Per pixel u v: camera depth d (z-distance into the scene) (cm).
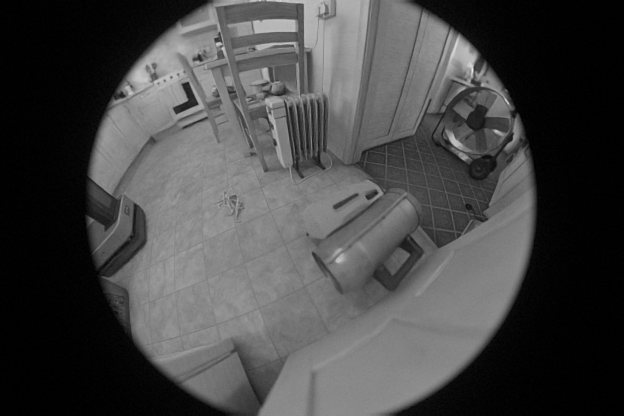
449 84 161.4
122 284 49.0
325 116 75.5
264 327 47.1
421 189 87.9
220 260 64.1
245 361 38.1
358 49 46.3
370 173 97.9
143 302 46.0
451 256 38.2
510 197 51.6
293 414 10.8
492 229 25.2
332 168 101.7
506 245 16.9
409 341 18.1
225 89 70.1
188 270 59.9
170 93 137.2
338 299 53.6
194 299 51.6
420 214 51.3
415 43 51.7
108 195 50.6
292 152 84.1
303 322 48.5
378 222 47.4
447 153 117.8
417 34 47.1
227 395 20.7
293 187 91.8
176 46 119.9
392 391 9.9
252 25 130.6
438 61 67.1
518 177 48.0
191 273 59.1
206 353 26.2
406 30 44.9
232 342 39.4
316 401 13.7
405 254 62.9
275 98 58.7
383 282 41.9
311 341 43.9
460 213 74.3
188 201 88.7
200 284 56.2
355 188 60.6
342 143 97.1
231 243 69.8
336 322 48.0
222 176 102.5
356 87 60.5
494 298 10.4
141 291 49.3
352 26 41.4
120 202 59.0
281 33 44.1
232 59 44.3
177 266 60.7
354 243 43.2
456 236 65.2
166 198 92.0
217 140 134.3
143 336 35.6
